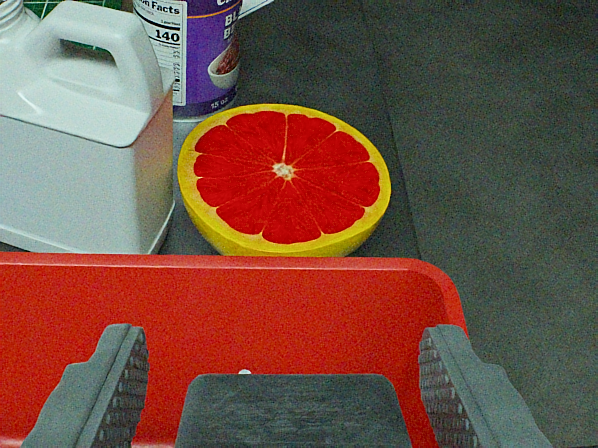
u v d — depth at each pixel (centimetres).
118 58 37.2
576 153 197.3
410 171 186.1
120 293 32.7
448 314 31.5
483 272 167.1
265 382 12.3
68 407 18.2
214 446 10.3
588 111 210.3
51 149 40.3
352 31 68.1
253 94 60.8
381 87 63.1
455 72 215.4
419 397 34.1
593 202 185.4
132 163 40.0
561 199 184.9
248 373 12.9
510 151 194.9
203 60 54.4
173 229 50.8
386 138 58.8
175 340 34.9
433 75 213.3
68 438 16.7
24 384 36.4
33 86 39.2
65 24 36.8
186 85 55.6
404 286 33.5
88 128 38.8
